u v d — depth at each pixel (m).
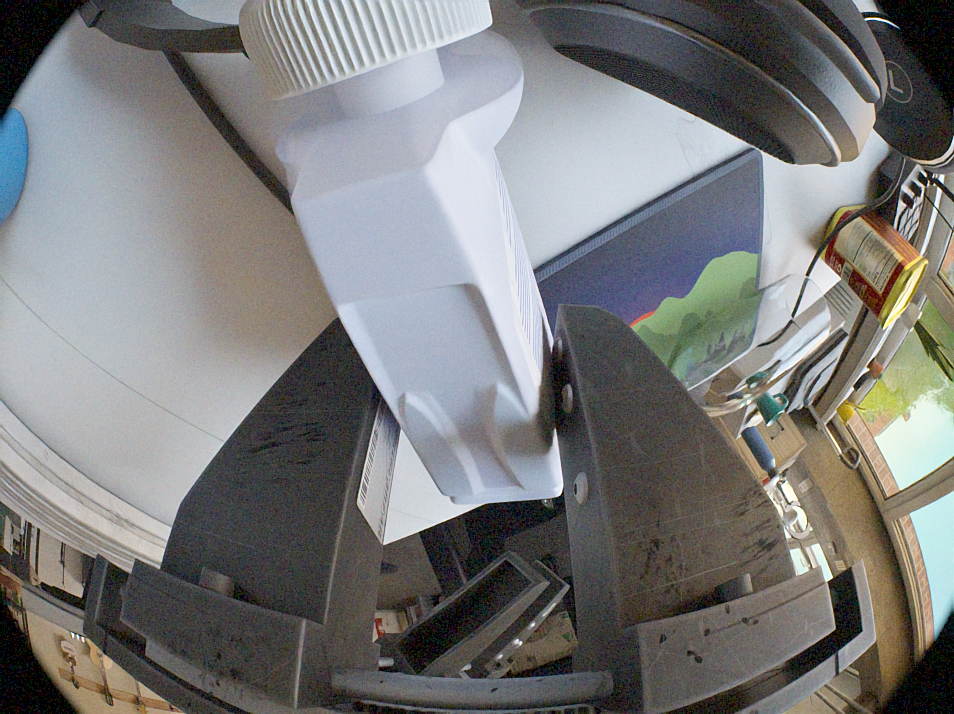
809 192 0.155
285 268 0.122
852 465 1.161
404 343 0.053
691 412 0.065
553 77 0.096
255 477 0.055
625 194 0.137
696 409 0.066
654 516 0.050
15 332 0.072
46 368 0.096
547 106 0.104
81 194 0.064
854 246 0.161
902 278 0.123
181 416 0.155
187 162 0.081
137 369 0.126
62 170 0.052
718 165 0.132
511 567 0.172
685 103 0.072
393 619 5.807
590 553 0.056
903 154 0.072
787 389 1.072
